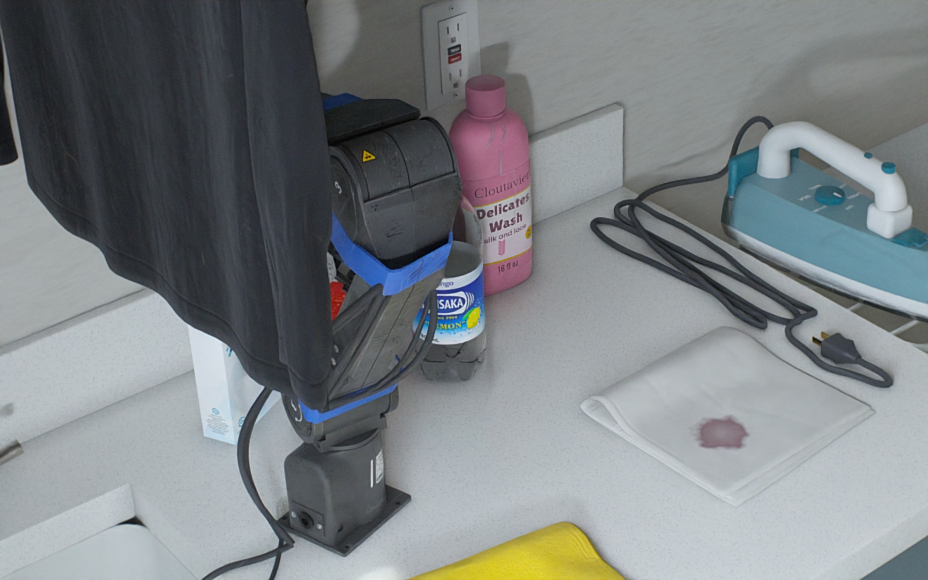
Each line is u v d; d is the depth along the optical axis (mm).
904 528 1537
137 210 1319
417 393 1721
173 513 1580
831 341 1735
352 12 1734
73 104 1343
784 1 2121
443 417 1687
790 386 1699
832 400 1676
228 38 1088
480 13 1835
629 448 1635
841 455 1612
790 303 1817
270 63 1039
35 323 1652
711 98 2109
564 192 1993
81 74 1292
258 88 1062
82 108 1319
